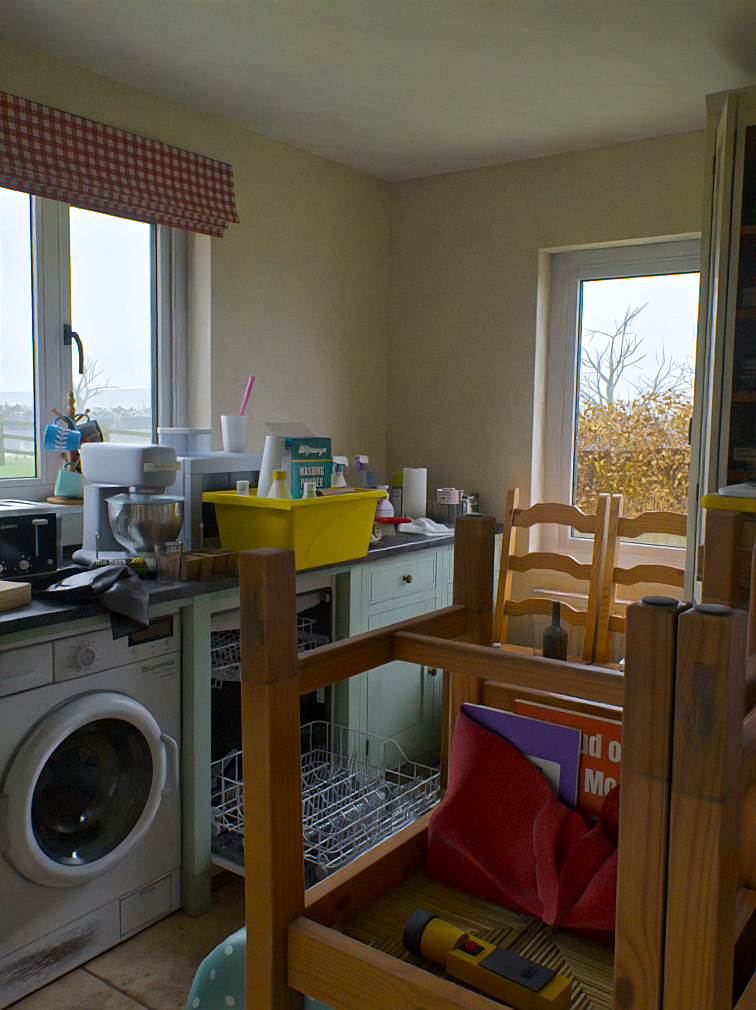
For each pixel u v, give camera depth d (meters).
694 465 2.632
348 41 2.433
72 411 2.730
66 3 2.232
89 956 2.192
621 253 3.441
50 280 2.743
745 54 2.479
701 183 3.139
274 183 3.333
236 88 2.800
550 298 3.628
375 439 3.954
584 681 0.882
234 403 3.246
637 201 3.276
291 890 0.890
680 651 0.603
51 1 2.222
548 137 3.243
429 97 2.853
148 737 2.235
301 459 2.734
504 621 3.520
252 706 0.853
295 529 2.464
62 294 2.781
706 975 0.614
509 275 3.601
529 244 3.540
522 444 3.617
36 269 2.705
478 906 1.019
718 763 0.595
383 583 2.999
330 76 2.688
